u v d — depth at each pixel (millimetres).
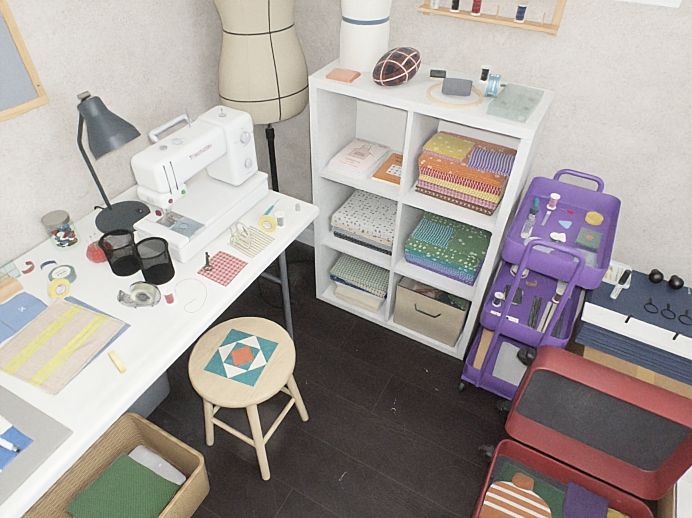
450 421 1756
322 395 1828
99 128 1147
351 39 1473
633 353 1436
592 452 1564
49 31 1199
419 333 2021
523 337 1539
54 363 1043
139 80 1484
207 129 1267
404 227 1763
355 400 1814
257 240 1373
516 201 1553
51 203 1363
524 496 1466
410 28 1569
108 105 1418
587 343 1500
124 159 1536
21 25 1138
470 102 1376
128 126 1181
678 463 1379
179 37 1565
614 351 1472
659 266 1638
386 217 1893
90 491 1415
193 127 1275
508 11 1398
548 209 1587
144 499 1404
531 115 1319
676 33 1238
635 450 1500
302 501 1538
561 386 1514
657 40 1266
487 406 1804
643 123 1400
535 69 1456
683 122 1349
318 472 1608
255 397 1305
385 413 1776
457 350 1961
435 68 1570
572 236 1482
